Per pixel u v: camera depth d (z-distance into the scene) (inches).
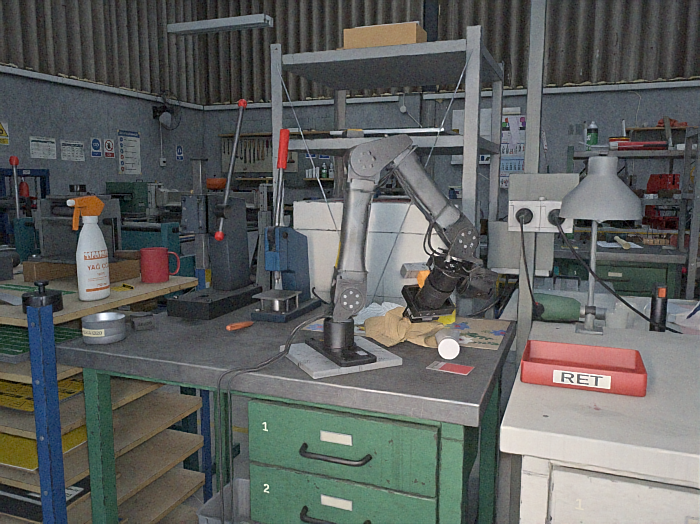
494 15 259.58
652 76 240.02
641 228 218.16
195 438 72.91
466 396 37.39
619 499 32.47
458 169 271.68
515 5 254.90
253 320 57.51
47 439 50.35
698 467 29.50
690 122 235.66
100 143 250.74
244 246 65.26
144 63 276.76
